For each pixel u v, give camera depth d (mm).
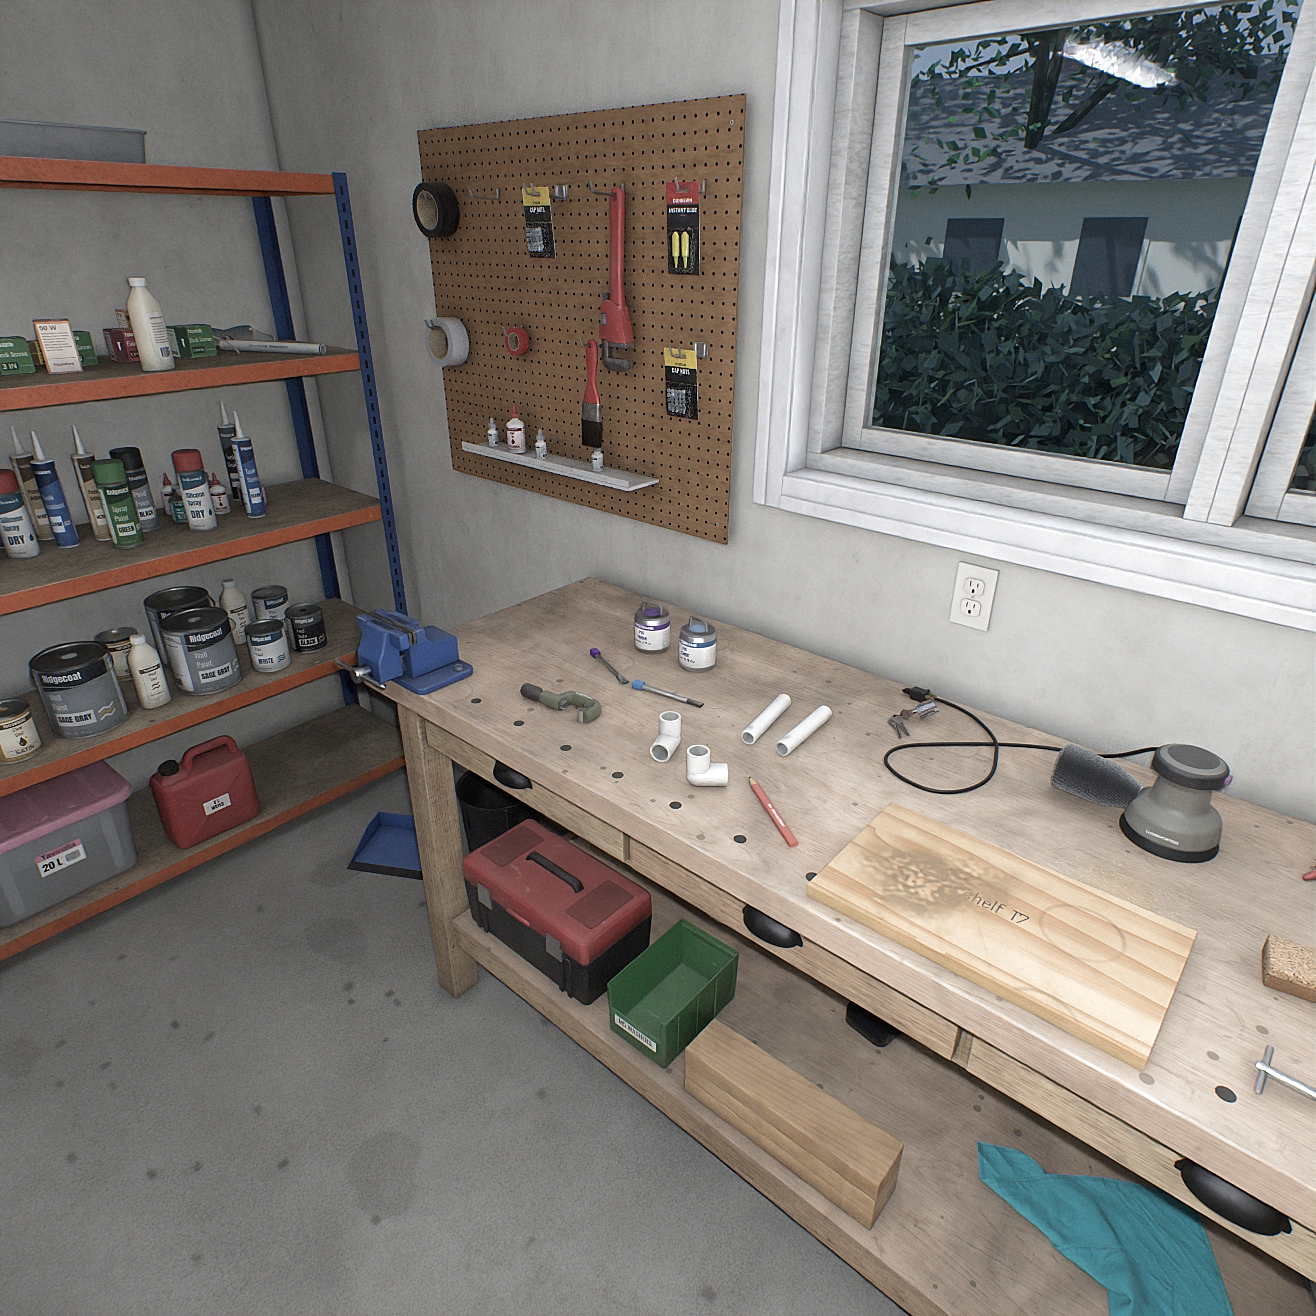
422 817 1864
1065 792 1319
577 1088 1865
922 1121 1535
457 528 2491
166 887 2433
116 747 2167
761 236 1545
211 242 2408
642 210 1668
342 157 2271
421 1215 1626
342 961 2187
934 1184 1434
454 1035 1987
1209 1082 871
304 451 2763
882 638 1656
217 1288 1515
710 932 1945
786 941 1197
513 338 2007
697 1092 1560
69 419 2281
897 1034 1692
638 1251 1569
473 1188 1671
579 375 1927
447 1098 1843
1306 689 1219
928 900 1077
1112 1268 1295
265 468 2707
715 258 1595
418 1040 1975
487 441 2226
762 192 1515
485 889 1859
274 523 2361
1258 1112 842
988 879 1113
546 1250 1571
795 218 1479
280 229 2534
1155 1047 908
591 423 1862
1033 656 1468
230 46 2307
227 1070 1905
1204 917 1080
